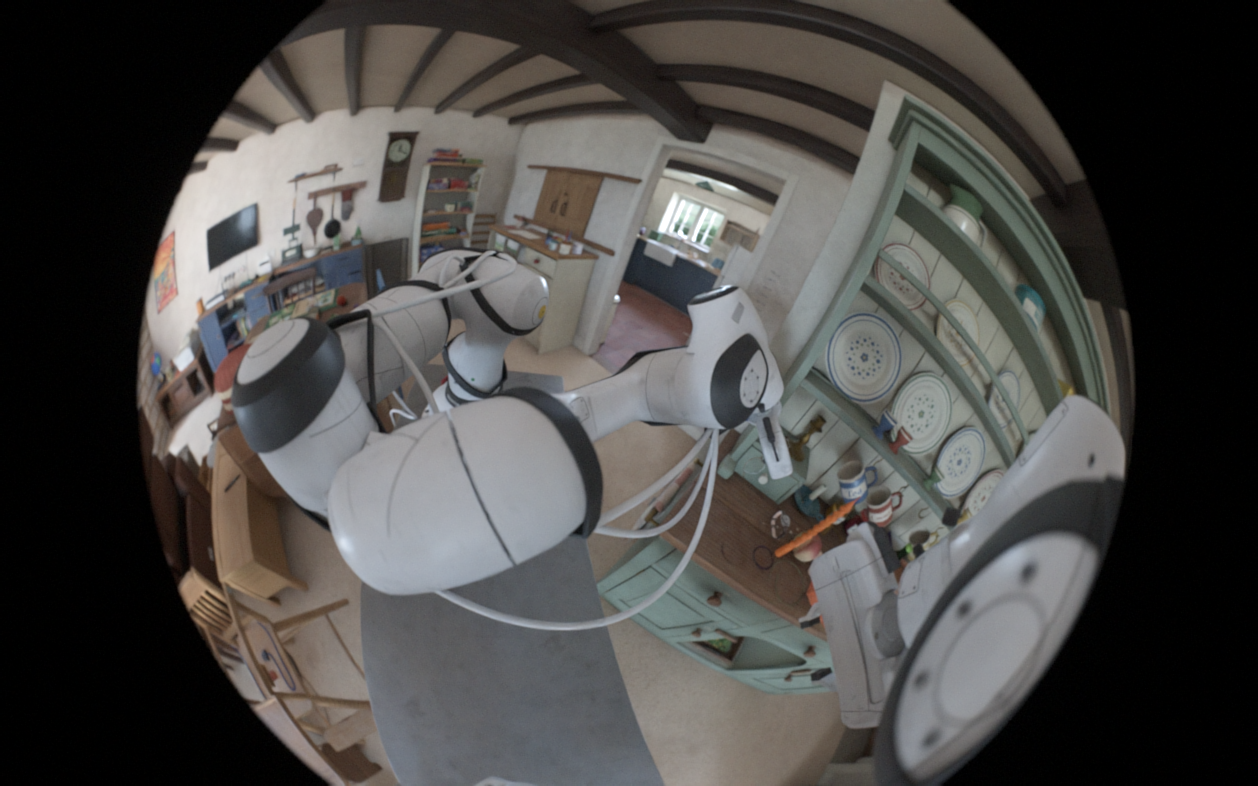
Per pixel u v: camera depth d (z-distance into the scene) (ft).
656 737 1.467
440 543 0.294
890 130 0.737
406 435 0.354
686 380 0.917
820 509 2.277
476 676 0.603
